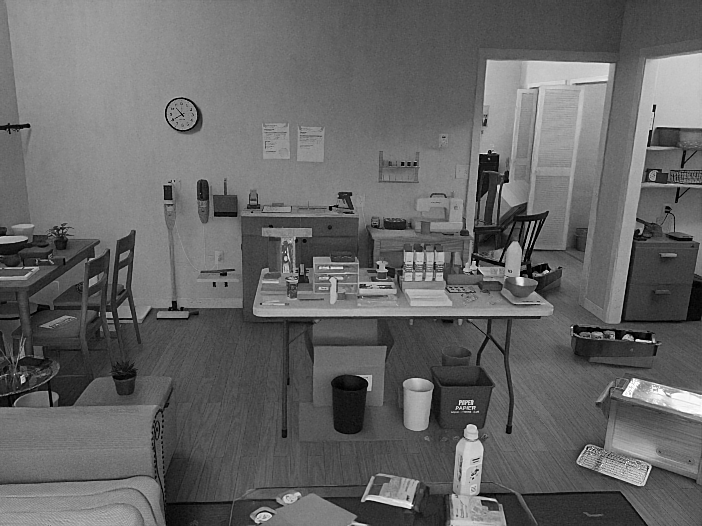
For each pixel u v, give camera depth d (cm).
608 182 491.5
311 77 463.7
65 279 489.7
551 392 367.3
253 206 464.4
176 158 471.7
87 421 203.1
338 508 188.1
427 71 469.2
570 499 263.7
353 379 322.4
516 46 469.5
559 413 341.8
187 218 484.4
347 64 463.3
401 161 481.3
